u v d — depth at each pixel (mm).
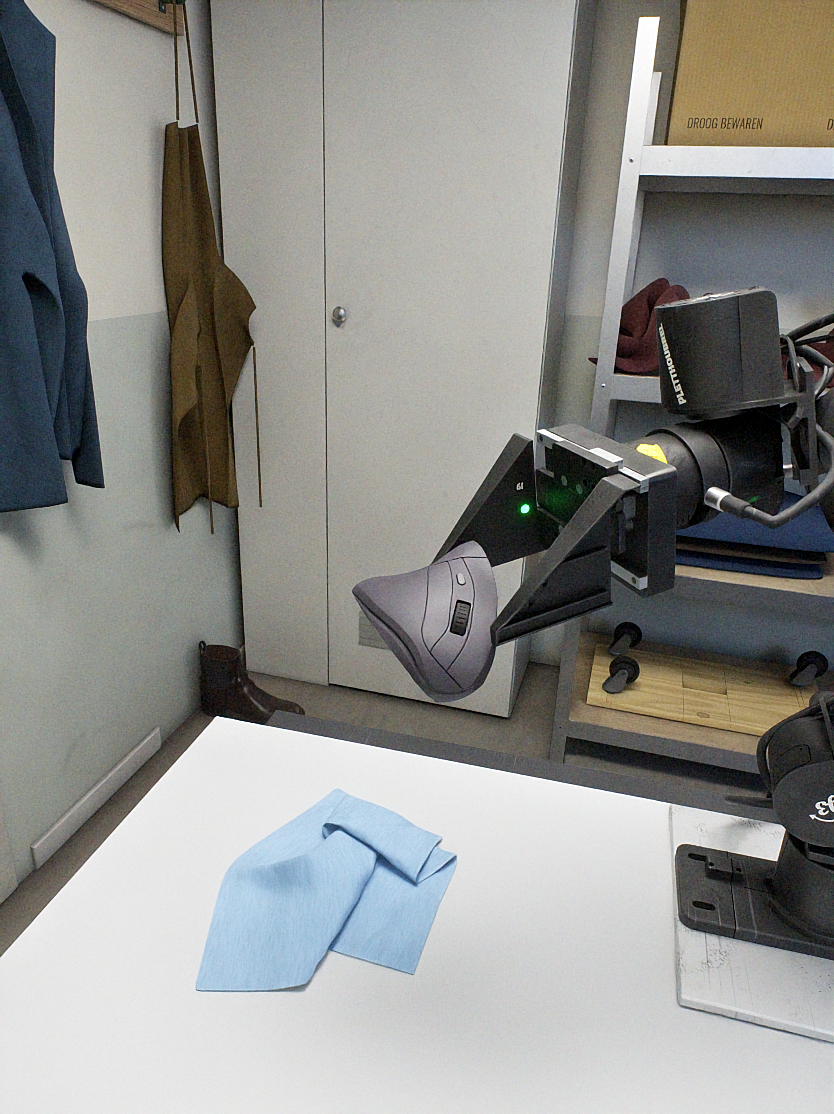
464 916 558
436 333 1830
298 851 609
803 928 529
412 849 599
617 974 519
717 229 1901
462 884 586
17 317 1225
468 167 1683
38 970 505
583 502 431
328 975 510
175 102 1693
